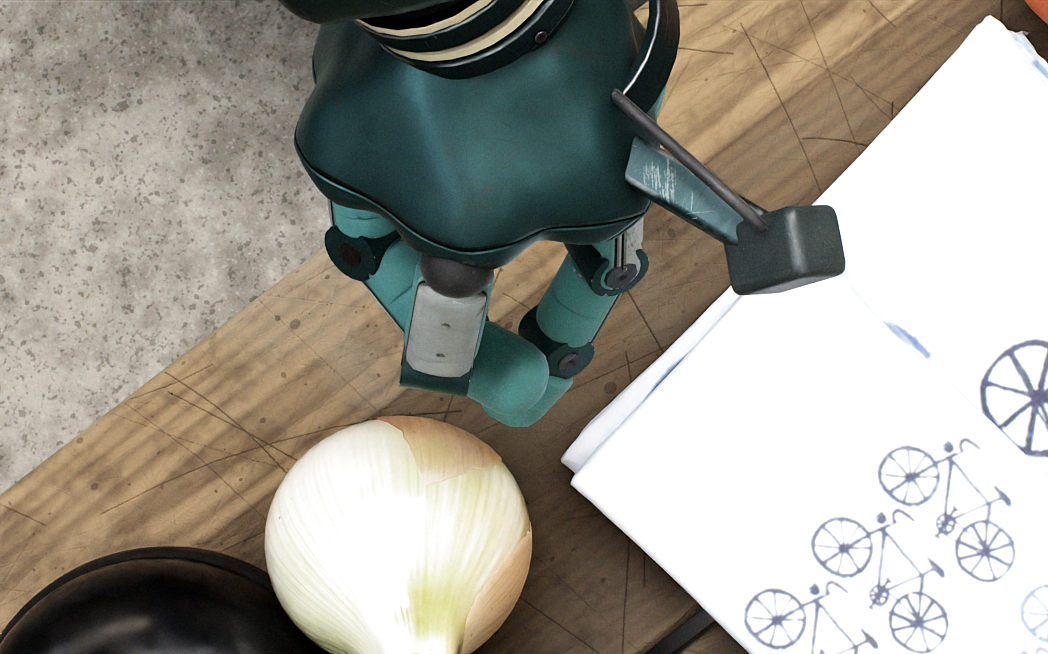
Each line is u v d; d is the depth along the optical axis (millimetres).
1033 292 836
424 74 656
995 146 839
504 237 670
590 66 662
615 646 844
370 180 673
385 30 640
